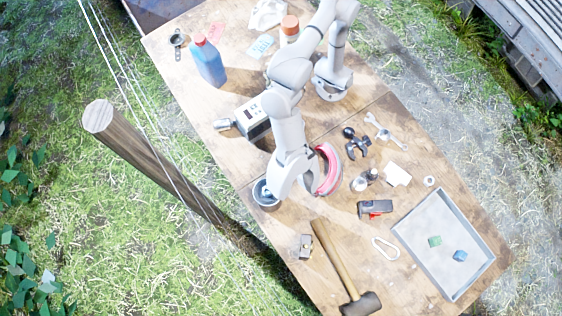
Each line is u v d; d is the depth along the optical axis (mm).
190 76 1285
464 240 1076
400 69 2231
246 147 1196
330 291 1051
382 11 2378
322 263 1078
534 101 2064
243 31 1338
